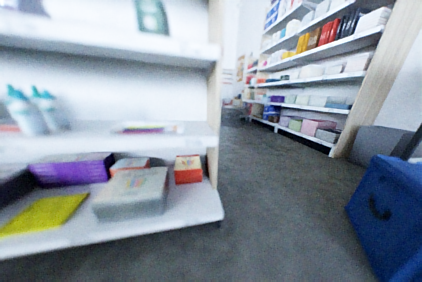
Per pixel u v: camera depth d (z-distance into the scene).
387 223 0.458
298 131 1.759
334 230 0.591
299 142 1.768
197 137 0.455
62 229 0.409
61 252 0.454
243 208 0.678
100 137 0.396
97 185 0.603
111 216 0.429
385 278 0.419
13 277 0.389
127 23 0.524
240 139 1.771
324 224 0.617
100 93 0.587
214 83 0.492
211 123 0.589
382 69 1.089
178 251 0.477
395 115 1.177
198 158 0.732
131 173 0.542
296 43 2.071
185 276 0.413
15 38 0.376
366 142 1.144
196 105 0.703
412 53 1.076
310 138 1.569
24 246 0.366
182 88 0.657
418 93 1.055
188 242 0.508
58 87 0.547
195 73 0.646
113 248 0.474
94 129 0.468
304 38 1.650
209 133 0.505
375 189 0.549
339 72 1.275
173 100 0.668
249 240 0.528
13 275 0.393
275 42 2.133
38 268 0.411
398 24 0.970
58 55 0.512
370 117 1.268
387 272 0.417
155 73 0.608
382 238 0.462
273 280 0.416
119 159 0.678
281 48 2.312
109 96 0.599
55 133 0.406
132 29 0.534
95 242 0.481
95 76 0.562
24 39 0.380
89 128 0.476
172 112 0.688
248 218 0.624
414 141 0.770
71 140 0.370
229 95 5.381
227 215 0.633
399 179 0.435
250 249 0.497
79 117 0.602
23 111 0.343
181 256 0.463
